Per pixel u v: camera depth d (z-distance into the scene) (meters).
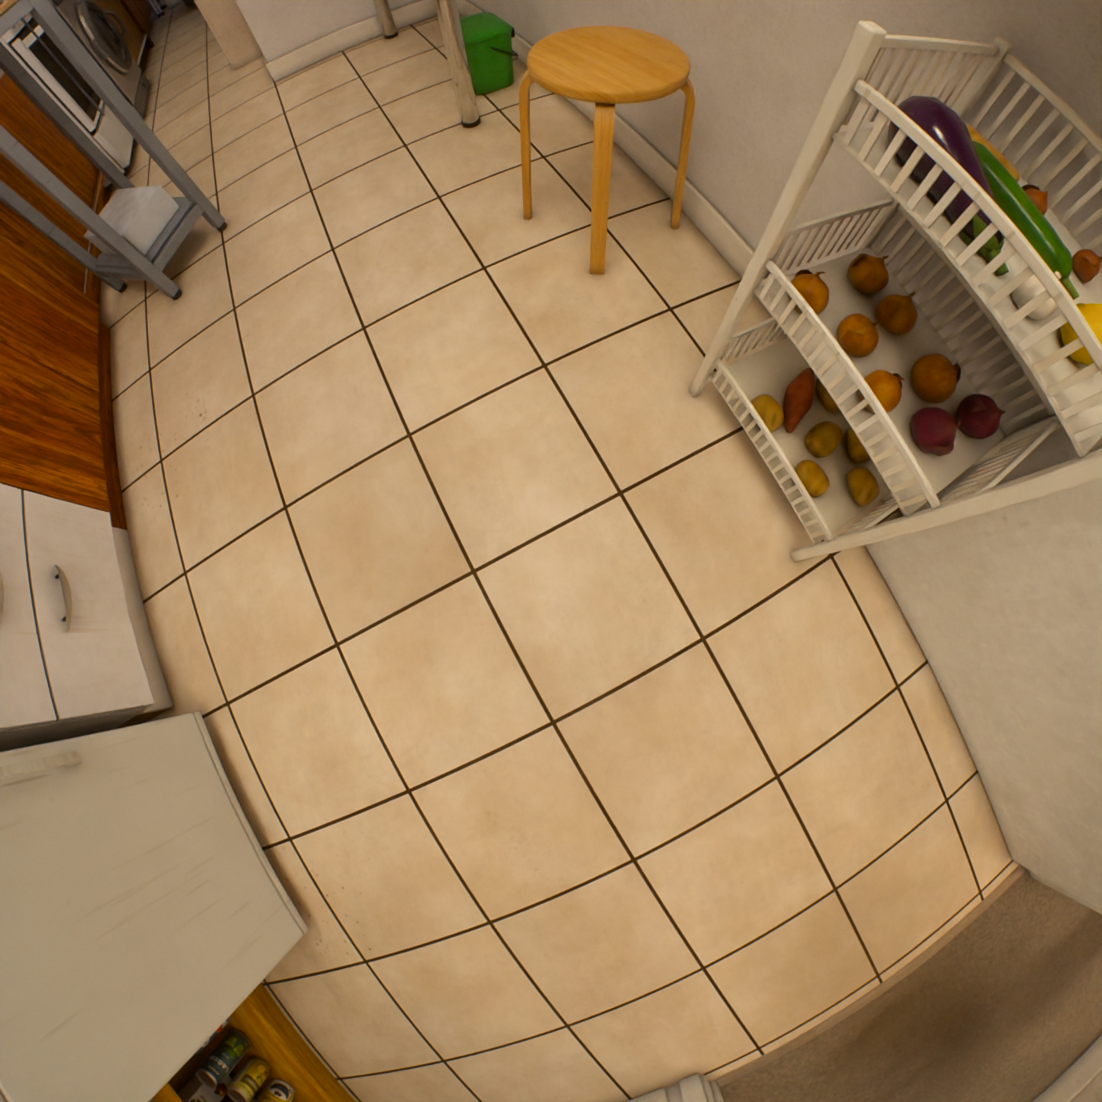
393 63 1.294
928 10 0.309
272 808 0.793
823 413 0.850
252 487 0.938
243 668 0.855
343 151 1.170
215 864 0.601
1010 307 0.296
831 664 0.848
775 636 0.862
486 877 0.770
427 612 0.880
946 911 0.711
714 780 0.807
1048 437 0.505
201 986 0.412
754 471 0.930
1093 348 0.223
